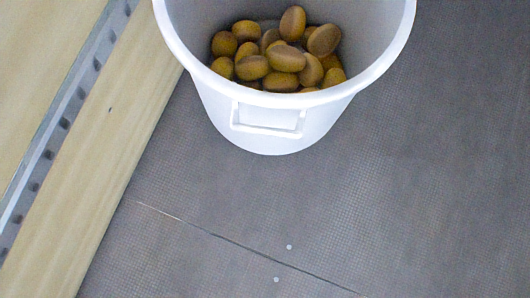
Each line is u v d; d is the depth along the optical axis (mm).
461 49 1288
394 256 1145
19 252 753
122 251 1125
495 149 1220
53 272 918
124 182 1133
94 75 755
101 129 891
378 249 1148
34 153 684
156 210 1152
